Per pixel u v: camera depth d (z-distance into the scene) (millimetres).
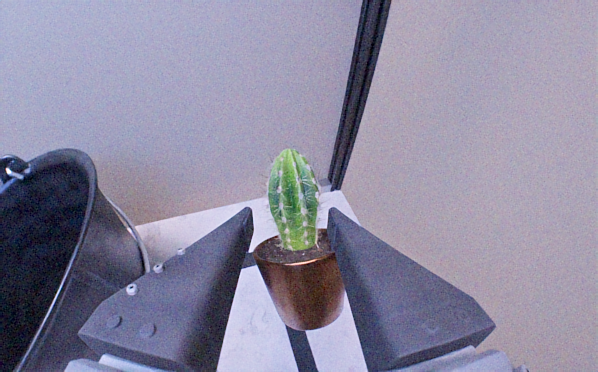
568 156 80
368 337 54
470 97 147
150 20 148
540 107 91
